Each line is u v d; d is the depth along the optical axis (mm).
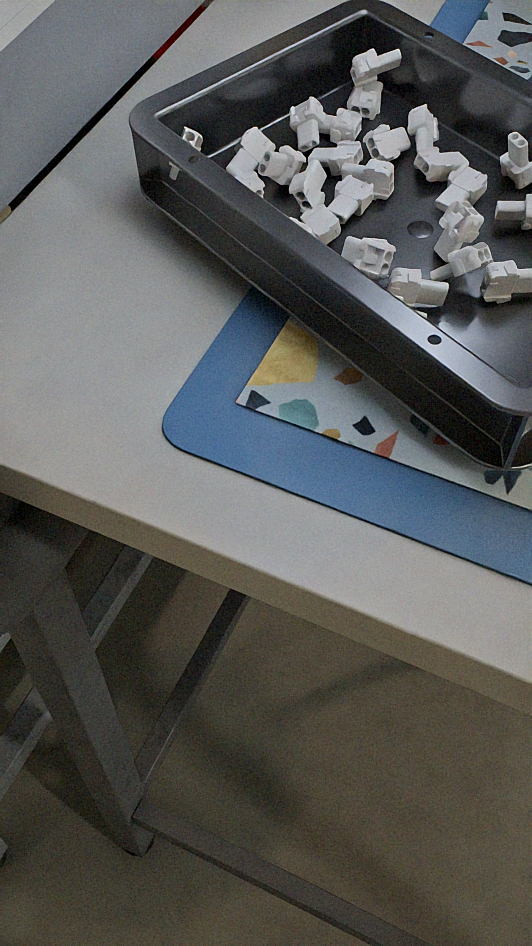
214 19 693
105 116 624
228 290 528
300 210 535
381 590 416
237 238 523
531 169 536
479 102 554
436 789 1256
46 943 1150
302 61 573
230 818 1234
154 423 472
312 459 456
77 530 581
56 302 522
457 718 1313
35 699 1168
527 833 1224
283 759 1279
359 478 449
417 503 441
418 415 451
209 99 541
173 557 451
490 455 436
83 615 1235
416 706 1323
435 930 1157
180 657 1367
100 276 535
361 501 442
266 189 550
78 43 548
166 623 1399
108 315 516
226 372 489
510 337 480
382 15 581
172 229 558
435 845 1215
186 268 538
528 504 438
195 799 1249
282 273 506
